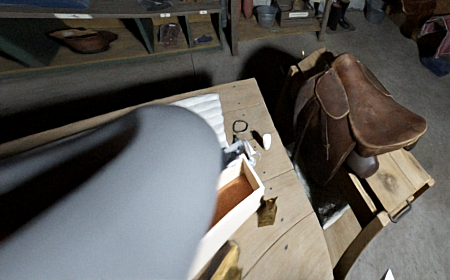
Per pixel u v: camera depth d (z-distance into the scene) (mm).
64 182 214
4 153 725
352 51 2695
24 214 208
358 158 762
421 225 1422
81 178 215
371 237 739
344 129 810
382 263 1247
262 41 2399
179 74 1783
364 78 960
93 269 155
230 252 570
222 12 2015
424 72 2773
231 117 853
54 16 1477
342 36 2884
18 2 1445
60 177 215
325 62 1107
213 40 2097
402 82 2511
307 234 639
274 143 827
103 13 1520
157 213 171
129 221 166
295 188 723
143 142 205
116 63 1748
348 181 849
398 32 3380
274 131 866
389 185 759
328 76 947
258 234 619
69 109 1521
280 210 662
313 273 602
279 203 675
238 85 978
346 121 829
